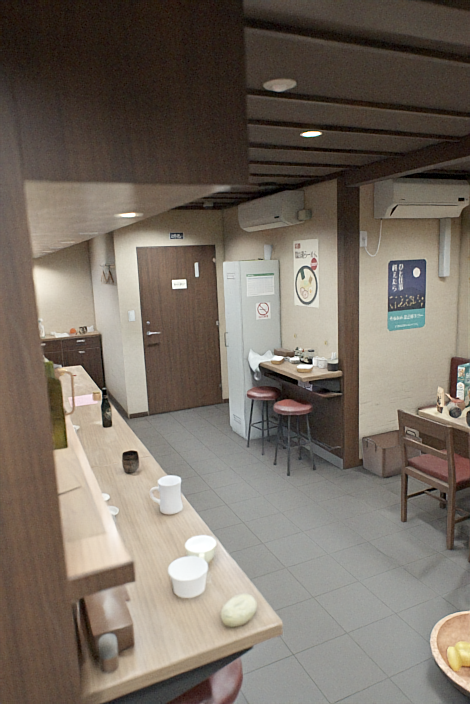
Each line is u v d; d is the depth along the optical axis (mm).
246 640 1298
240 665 1573
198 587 1452
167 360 6121
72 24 813
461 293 4579
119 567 983
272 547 3224
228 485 4138
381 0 1056
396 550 3136
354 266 4084
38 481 896
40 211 1355
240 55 934
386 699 2089
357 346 4214
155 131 891
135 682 1183
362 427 4378
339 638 2433
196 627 1330
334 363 4195
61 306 7322
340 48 1615
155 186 998
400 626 2495
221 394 6489
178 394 6244
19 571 905
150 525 1858
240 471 4403
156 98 884
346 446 4320
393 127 2652
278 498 3879
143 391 6058
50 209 1318
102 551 1041
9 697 931
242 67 939
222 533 3413
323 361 4332
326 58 1692
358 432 4352
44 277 7171
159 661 1221
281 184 4493
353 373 4238
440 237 4409
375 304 4242
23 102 801
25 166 815
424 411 3514
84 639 1303
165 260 5932
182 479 4289
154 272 5899
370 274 4176
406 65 1784
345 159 3478
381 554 3101
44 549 918
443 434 3007
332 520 3523
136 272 5817
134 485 2200
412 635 2433
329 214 4163
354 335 4184
